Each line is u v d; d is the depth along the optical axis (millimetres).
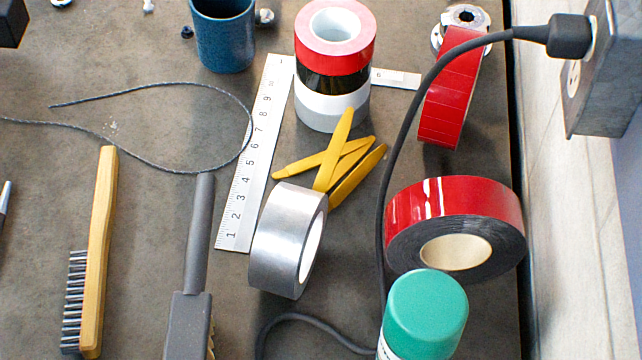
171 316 782
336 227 924
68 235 910
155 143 987
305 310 864
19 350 830
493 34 615
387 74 1059
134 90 1035
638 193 604
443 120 904
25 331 842
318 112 977
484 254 840
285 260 792
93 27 1098
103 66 1058
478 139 1003
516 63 1110
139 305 863
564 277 780
